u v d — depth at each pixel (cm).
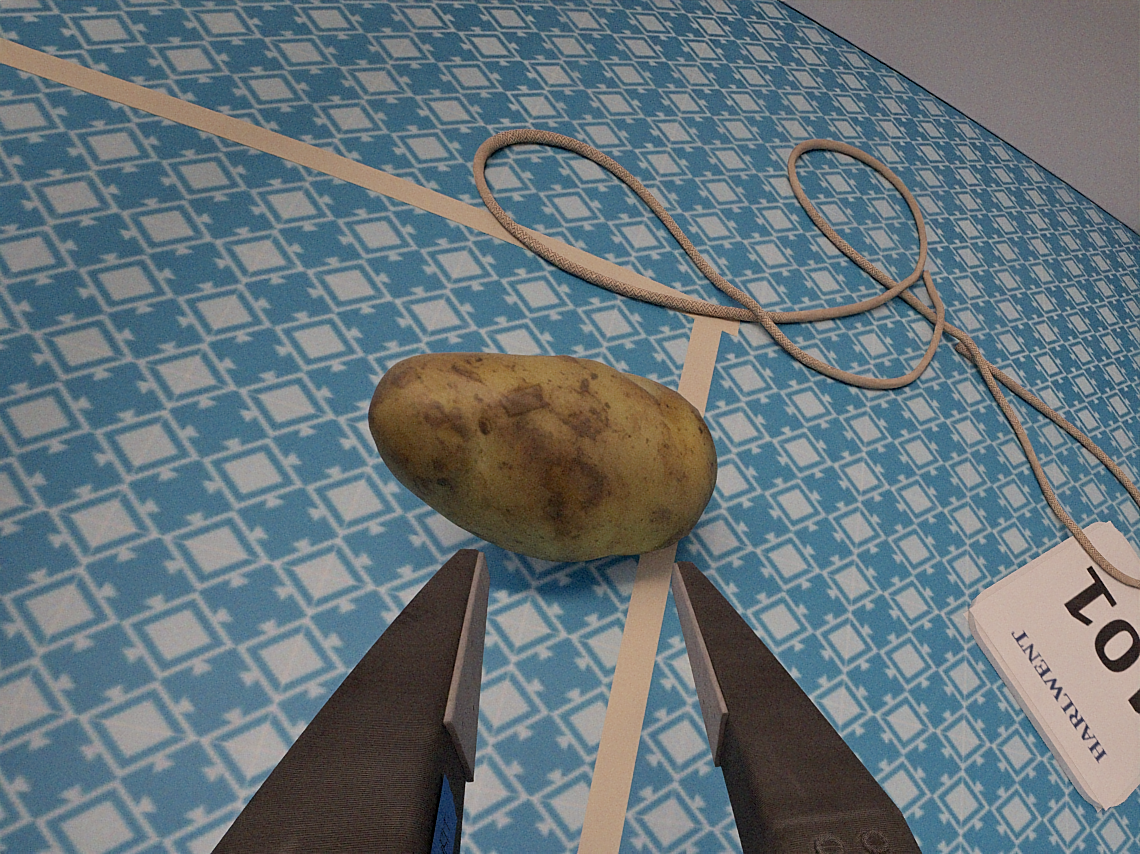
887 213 30.5
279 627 15.8
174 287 16.5
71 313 15.3
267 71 19.1
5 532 13.7
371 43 21.0
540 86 23.6
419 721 7.9
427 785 7.2
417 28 21.9
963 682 24.8
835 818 8.2
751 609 21.7
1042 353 32.8
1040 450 30.5
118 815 13.6
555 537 16.4
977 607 25.4
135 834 13.7
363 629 16.7
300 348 17.6
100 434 15.0
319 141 19.3
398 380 12.7
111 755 13.8
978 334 30.9
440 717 8.1
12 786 12.9
